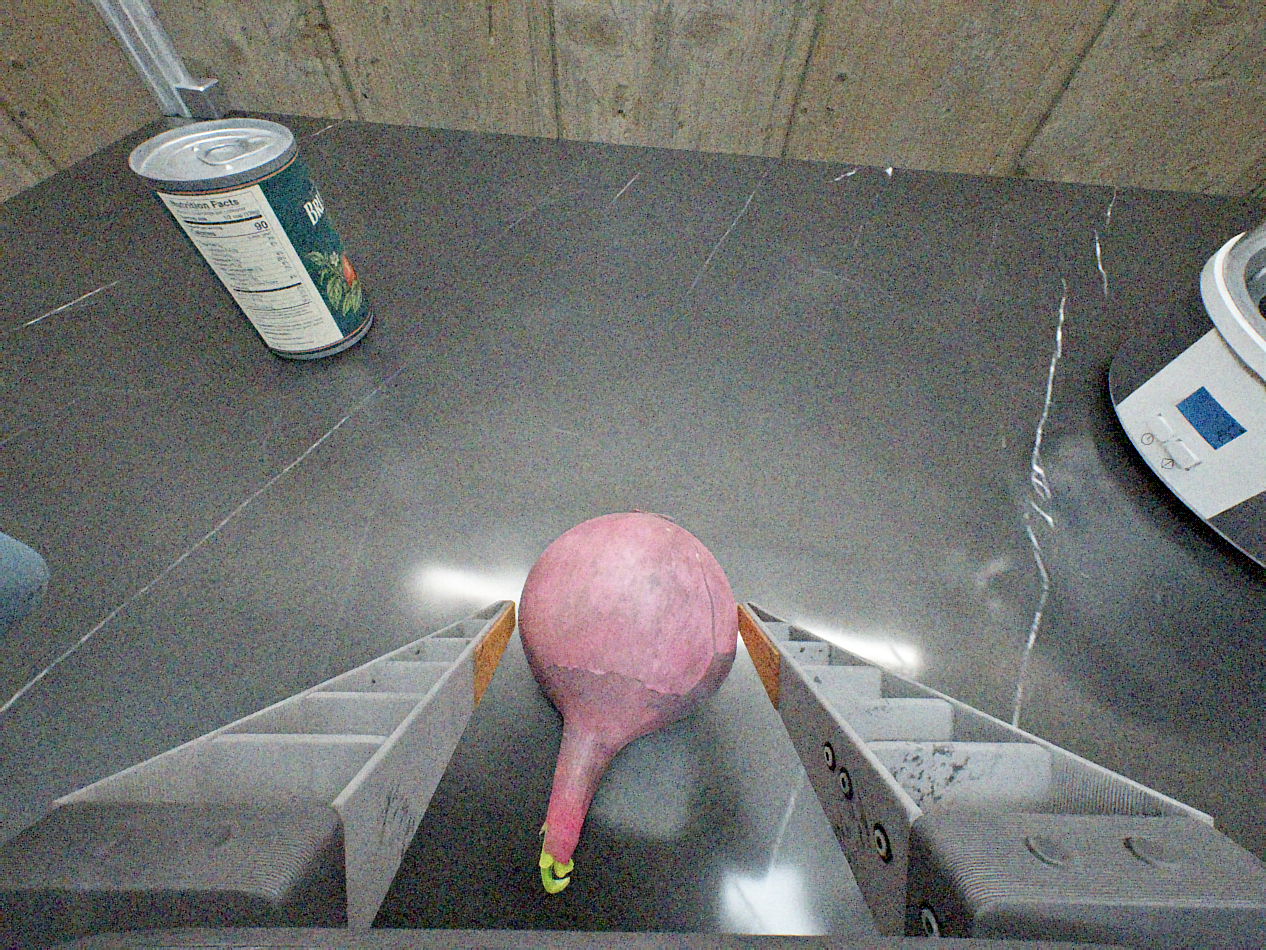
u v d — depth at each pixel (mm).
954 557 222
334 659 190
